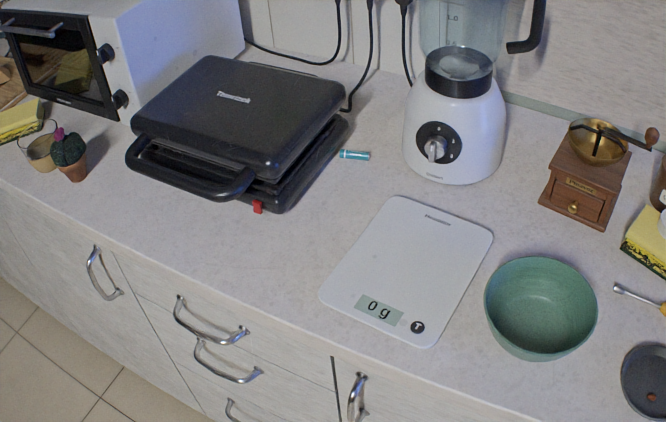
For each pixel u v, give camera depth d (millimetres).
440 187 871
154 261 799
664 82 822
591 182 744
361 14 1058
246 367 968
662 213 721
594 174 754
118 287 1039
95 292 1159
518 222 809
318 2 1085
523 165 896
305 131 808
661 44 780
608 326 667
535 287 702
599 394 600
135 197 898
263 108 841
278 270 775
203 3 1010
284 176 827
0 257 1566
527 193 850
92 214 877
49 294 1466
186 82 915
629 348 639
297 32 1165
